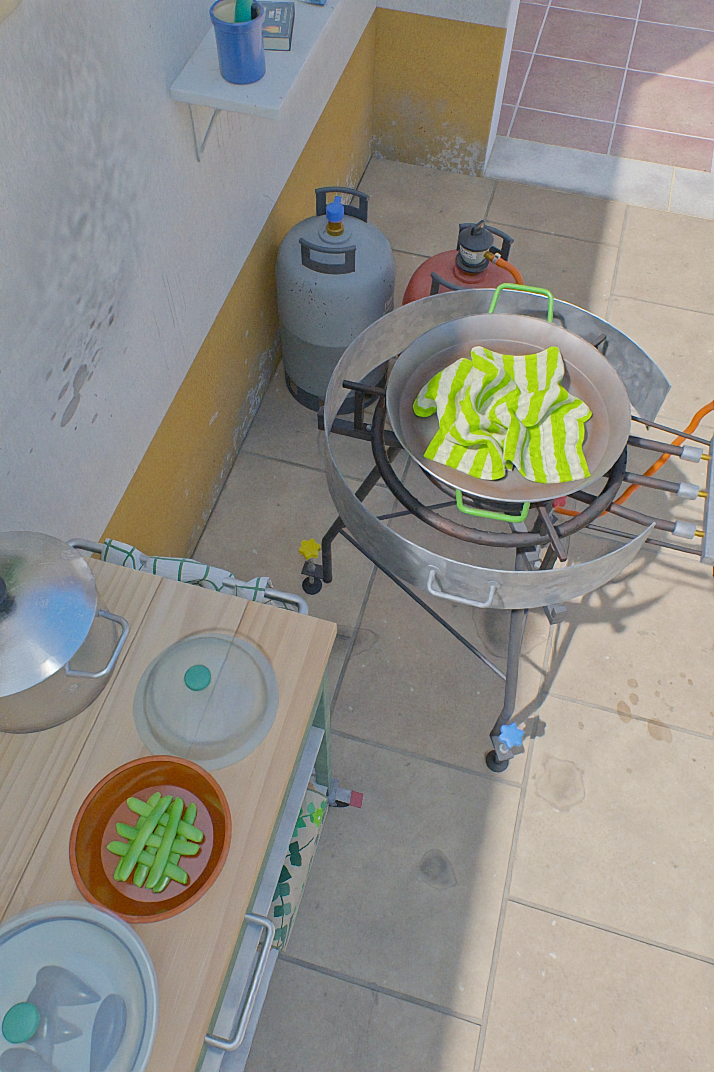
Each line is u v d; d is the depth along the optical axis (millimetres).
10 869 877
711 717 1863
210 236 1678
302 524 2109
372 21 2494
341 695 1873
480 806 1752
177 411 1733
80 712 960
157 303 1513
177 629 1023
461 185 2828
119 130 1244
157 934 847
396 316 1446
